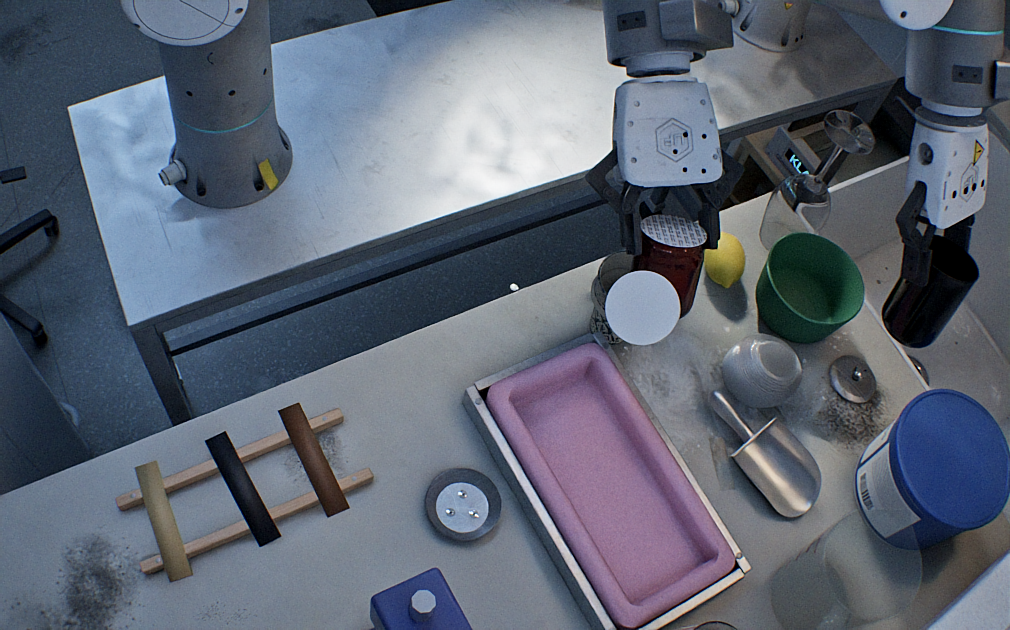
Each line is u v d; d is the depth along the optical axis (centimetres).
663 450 91.5
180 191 102.8
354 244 103.0
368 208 105.9
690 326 106.2
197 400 183.4
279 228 102.5
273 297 199.4
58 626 76.3
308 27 247.1
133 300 94.6
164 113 109.2
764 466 97.5
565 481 91.7
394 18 124.4
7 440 124.1
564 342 102.3
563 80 122.6
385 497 89.5
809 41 138.0
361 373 96.4
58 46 231.0
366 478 88.6
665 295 80.9
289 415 90.5
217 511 85.7
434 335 100.2
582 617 85.9
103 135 105.9
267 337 193.9
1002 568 70.7
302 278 103.2
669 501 91.7
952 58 67.7
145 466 84.9
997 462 88.9
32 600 77.0
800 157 195.1
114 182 102.4
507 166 112.6
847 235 145.6
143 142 106.2
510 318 102.9
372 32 122.2
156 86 111.4
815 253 107.8
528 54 124.4
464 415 95.7
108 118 107.5
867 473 94.7
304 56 117.8
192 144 95.9
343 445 91.7
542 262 215.7
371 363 97.2
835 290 108.0
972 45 66.4
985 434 90.6
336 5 253.8
